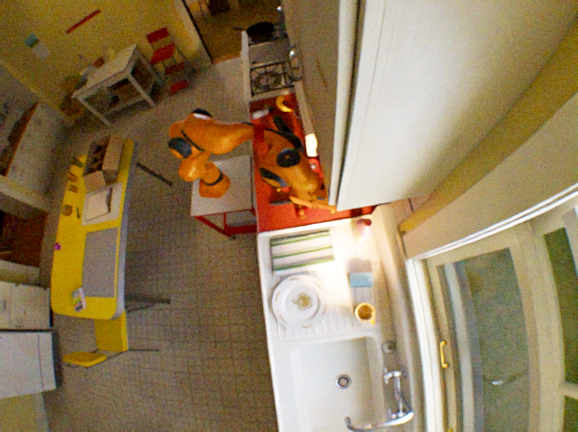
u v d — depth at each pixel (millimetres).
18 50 1845
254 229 1917
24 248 2664
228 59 3150
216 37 3487
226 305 1941
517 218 308
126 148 1790
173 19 2381
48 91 2708
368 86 245
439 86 244
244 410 1580
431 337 710
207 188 1397
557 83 173
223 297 1970
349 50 212
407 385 732
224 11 3830
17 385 1207
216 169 1308
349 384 1001
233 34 3429
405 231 877
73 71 2588
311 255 1093
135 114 3093
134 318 2011
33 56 2058
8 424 1048
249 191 1435
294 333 984
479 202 391
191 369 1768
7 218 3062
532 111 234
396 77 233
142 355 1863
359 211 1132
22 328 1620
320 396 1001
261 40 1726
